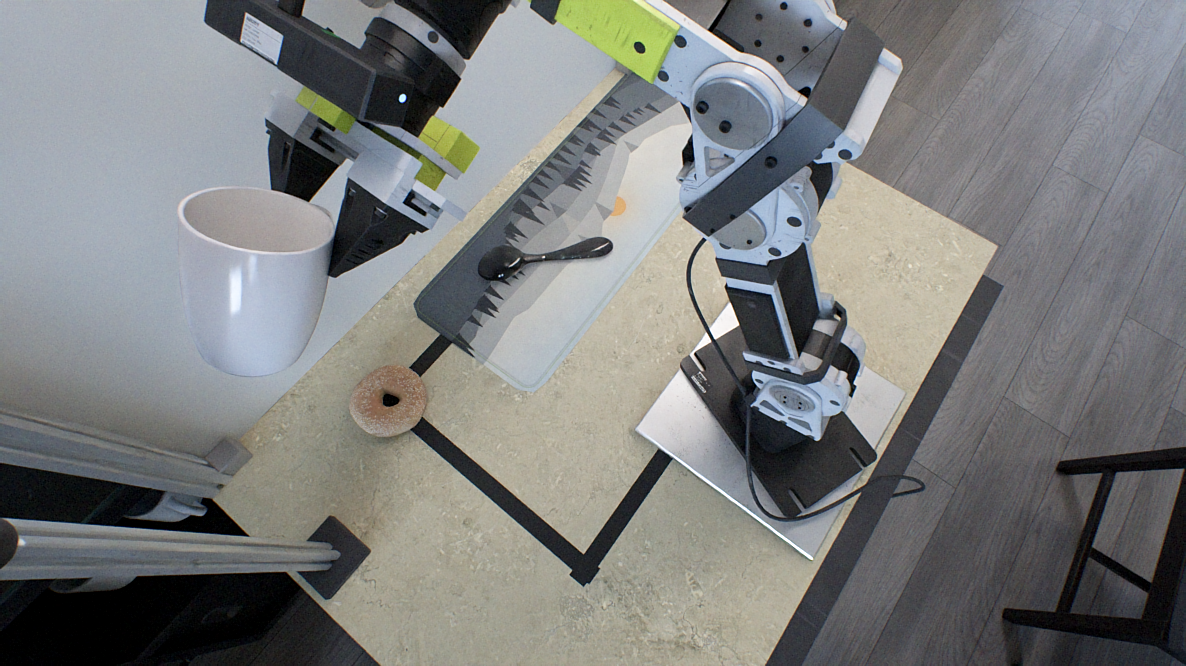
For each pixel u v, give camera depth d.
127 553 0.318
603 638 0.575
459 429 0.656
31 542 0.262
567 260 0.741
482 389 0.675
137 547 0.324
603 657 0.568
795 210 0.320
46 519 0.598
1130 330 1.666
